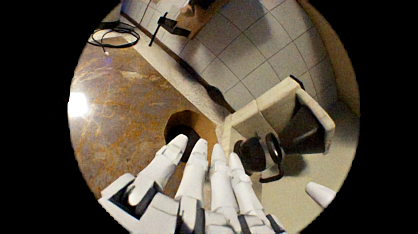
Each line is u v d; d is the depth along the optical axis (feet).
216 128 1.195
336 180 0.387
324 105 1.039
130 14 0.827
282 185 0.997
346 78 0.469
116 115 0.470
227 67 1.259
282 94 0.791
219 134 1.175
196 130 0.736
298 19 0.554
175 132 0.612
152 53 1.032
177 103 0.958
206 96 1.410
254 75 1.221
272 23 0.731
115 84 0.530
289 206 0.666
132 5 0.694
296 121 0.626
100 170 0.244
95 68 0.388
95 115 0.340
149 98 0.745
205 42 1.109
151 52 1.026
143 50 0.929
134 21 0.911
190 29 0.956
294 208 0.593
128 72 0.666
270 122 1.017
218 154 0.280
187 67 1.349
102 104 0.403
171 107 0.879
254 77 1.238
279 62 1.005
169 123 0.531
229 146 0.959
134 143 0.496
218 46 1.109
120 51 0.646
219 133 1.185
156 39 1.134
